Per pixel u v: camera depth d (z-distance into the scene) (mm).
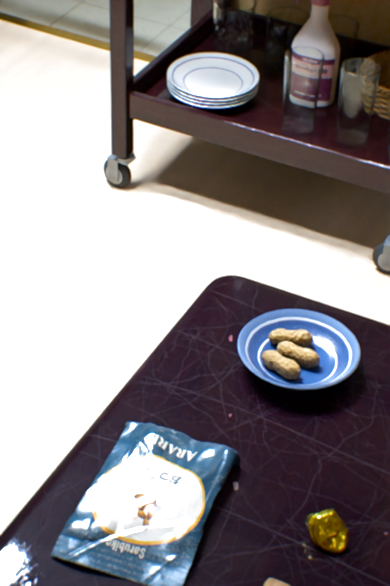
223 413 969
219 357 1022
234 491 905
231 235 2164
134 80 2166
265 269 2089
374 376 1011
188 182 2293
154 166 2332
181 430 952
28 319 1960
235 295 1089
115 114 2156
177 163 2344
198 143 2404
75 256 2097
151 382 994
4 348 1903
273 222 2201
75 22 2791
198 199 2250
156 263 2091
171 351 1026
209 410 971
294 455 936
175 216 2204
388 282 2074
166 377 1000
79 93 2540
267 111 2170
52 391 1830
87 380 1852
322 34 2110
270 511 891
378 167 1981
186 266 2087
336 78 2170
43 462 1717
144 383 993
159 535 856
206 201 2246
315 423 965
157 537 855
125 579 838
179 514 863
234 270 2084
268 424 961
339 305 2019
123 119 2154
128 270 2072
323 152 2013
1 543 860
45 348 1906
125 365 1882
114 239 2141
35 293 2013
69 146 2376
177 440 919
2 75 2584
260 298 1087
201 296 1090
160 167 2330
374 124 2147
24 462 1715
